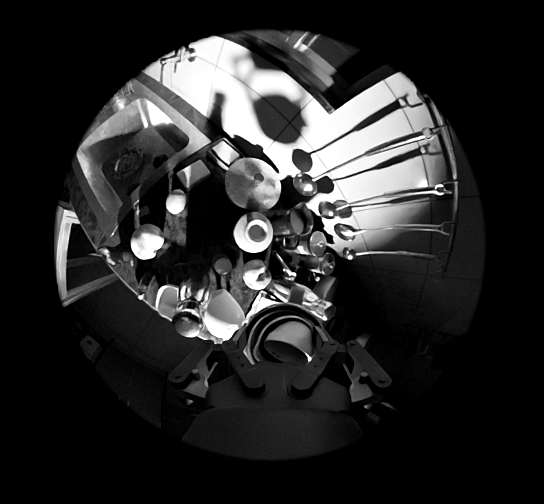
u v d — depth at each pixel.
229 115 0.277
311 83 0.121
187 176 0.296
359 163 0.210
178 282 0.315
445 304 0.196
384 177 0.191
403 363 0.849
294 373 0.059
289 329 0.122
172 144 0.381
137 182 0.344
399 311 0.493
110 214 0.199
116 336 0.557
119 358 0.421
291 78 0.124
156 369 0.707
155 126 0.312
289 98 0.169
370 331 0.887
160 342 0.821
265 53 0.078
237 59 0.101
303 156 0.290
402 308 0.454
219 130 0.346
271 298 0.452
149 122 0.291
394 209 0.223
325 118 0.174
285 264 0.463
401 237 0.254
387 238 0.296
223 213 0.377
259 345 0.128
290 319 0.151
